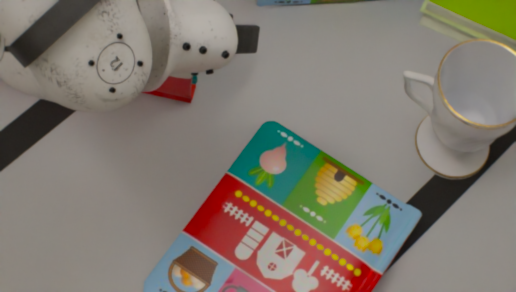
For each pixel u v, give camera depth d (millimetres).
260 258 1047
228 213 1061
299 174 1082
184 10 807
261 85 1151
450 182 1125
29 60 693
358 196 1079
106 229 1079
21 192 1087
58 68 704
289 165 1085
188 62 806
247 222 1059
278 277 1041
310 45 1173
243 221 1060
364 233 1066
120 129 1121
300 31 1179
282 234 1058
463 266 1092
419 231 1102
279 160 1086
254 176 1078
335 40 1178
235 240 1052
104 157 1108
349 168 1091
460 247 1099
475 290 1083
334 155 1127
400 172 1125
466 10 1158
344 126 1140
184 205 1095
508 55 1044
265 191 1073
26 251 1064
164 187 1100
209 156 1117
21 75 750
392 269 1085
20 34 688
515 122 1020
